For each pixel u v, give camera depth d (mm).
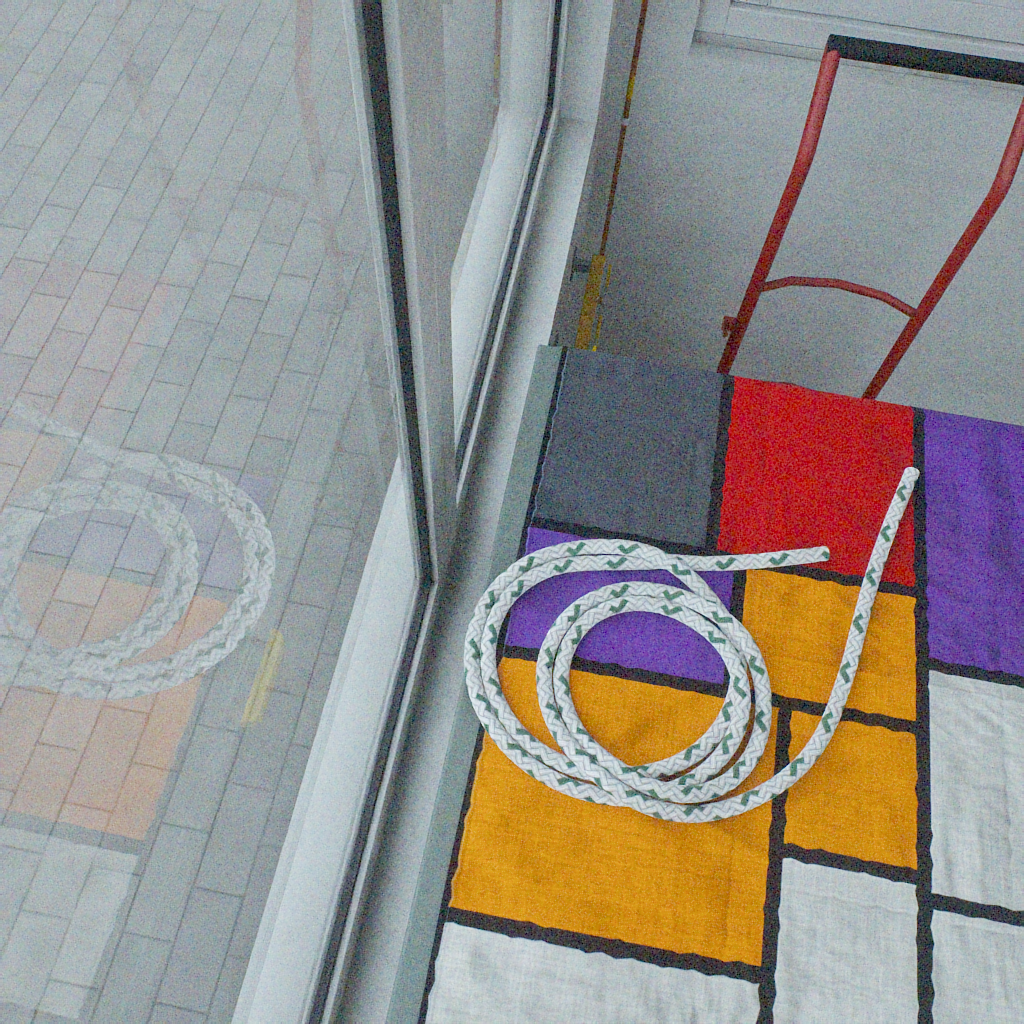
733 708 683
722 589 740
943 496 786
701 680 705
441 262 684
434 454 822
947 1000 609
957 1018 604
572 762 662
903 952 621
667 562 726
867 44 1308
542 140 1347
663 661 711
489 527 1122
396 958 902
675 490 781
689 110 1577
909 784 673
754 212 1735
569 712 678
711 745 671
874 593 731
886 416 820
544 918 625
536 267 1315
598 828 653
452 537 1074
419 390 718
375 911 921
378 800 916
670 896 633
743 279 1884
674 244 1839
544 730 684
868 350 1991
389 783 931
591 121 1455
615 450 797
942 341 1927
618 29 1477
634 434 806
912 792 671
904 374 2034
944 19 1407
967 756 684
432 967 609
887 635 726
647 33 1474
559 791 657
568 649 701
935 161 1571
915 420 818
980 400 2059
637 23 1462
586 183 1504
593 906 629
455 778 667
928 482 792
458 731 683
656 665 709
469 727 685
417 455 793
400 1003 600
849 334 1961
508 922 623
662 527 764
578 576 742
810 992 609
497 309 1200
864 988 611
